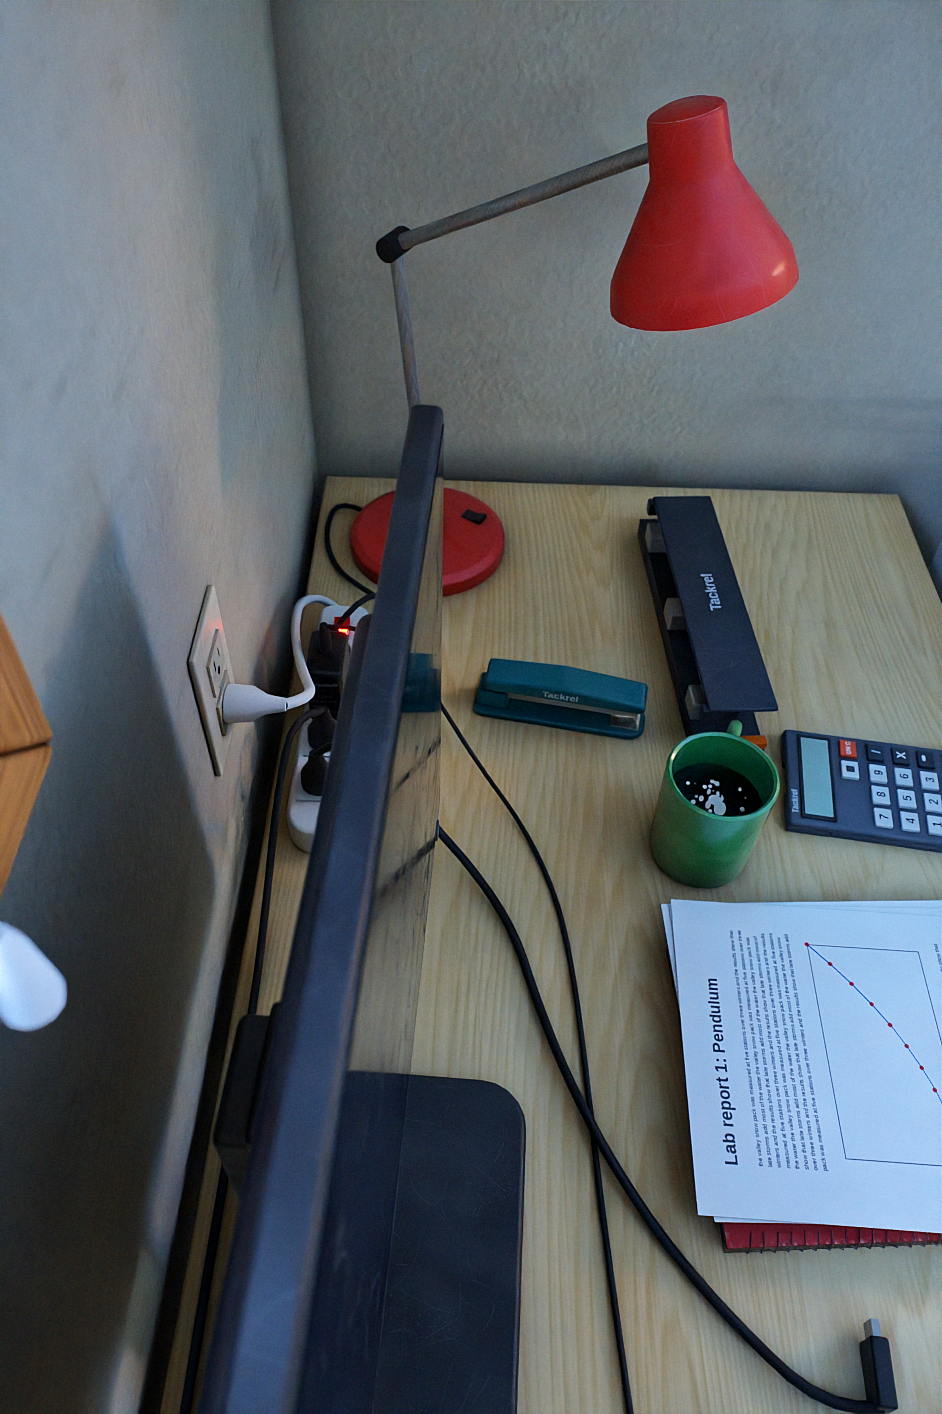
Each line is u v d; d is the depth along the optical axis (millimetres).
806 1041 711
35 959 256
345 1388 355
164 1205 629
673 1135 694
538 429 1121
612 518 1110
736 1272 642
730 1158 660
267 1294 252
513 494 1132
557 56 859
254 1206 322
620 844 842
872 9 833
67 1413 480
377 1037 379
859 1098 687
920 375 1067
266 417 864
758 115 889
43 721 375
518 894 809
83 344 453
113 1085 525
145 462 544
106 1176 520
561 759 897
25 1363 429
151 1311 610
